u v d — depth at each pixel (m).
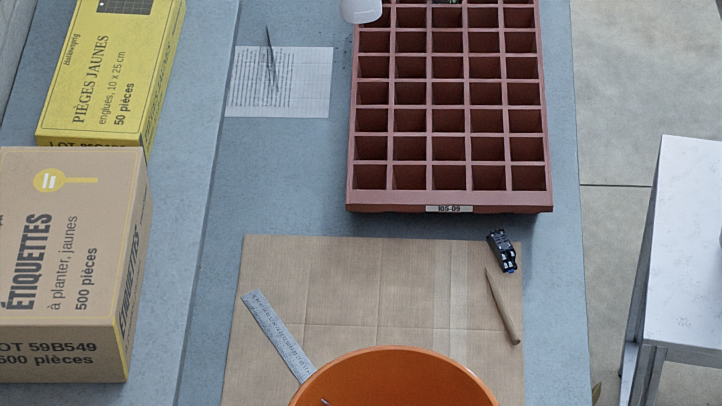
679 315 2.348
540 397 2.061
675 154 2.575
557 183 2.322
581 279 2.196
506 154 2.282
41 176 1.452
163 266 1.491
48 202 1.430
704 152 2.576
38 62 1.691
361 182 2.298
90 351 1.362
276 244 2.246
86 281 1.365
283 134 2.403
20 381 1.400
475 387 1.748
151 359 1.417
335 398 1.800
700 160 2.564
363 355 1.775
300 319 2.152
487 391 1.733
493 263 2.214
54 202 1.430
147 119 1.571
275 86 2.475
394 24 2.482
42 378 1.396
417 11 2.515
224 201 2.310
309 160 2.364
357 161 2.279
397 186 2.301
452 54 2.431
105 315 1.339
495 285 2.173
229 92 2.468
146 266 1.492
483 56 2.427
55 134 1.546
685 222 2.473
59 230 1.406
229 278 2.209
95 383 1.400
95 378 1.394
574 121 2.409
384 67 2.447
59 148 1.477
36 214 1.420
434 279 2.196
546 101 2.441
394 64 2.419
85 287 1.361
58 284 1.364
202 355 2.118
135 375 1.405
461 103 2.392
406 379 1.809
